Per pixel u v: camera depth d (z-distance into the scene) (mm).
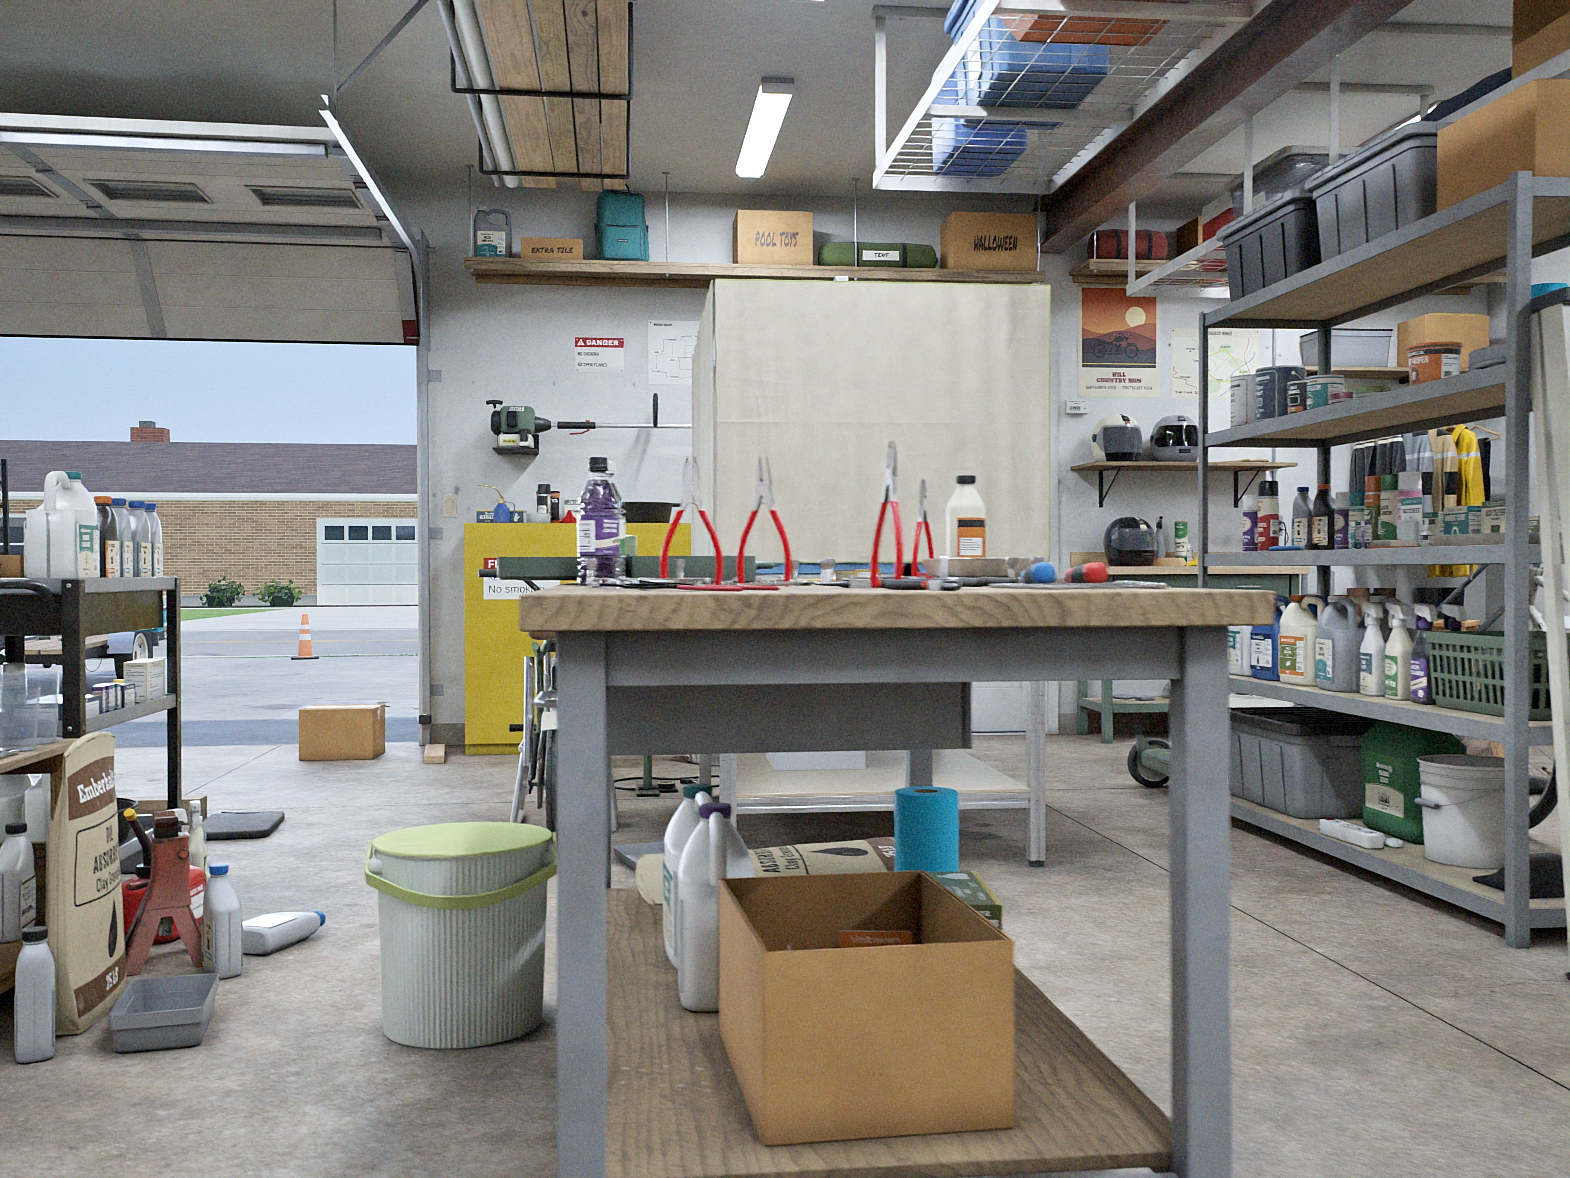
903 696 1697
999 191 5074
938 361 4176
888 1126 1656
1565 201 3534
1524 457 3346
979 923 1789
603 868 1488
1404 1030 2760
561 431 7362
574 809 1483
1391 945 3378
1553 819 5080
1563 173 3403
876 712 1694
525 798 5570
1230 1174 1576
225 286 6931
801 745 1683
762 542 4132
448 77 5720
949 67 3877
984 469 4196
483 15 4258
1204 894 1569
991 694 7771
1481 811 3799
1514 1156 2178
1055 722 7693
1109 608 1516
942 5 5005
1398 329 7892
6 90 5916
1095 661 1562
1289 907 3751
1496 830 3798
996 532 4211
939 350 4176
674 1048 1967
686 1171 1567
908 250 7320
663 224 7415
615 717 1655
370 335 7165
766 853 2795
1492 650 3873
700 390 4838
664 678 1503
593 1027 1488
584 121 5247
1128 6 3464
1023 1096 1786
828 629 1525
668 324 7421
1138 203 7703
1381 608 4151
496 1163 2147
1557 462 3230
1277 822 4546
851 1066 1648
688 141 6559
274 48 5417
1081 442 7706
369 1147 2211
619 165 5810
